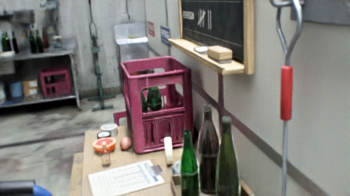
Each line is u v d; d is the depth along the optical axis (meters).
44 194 0.721
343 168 0.682
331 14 0.652
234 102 1.220
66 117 4.834
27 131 4.418
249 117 1.106
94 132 1.926
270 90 0.944
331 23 0.655
